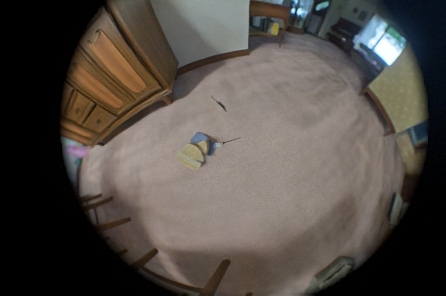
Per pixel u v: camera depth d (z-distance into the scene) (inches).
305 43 53.44
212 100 22.56
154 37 10.50
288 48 41.39
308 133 18.52
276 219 11.04
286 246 7.73
